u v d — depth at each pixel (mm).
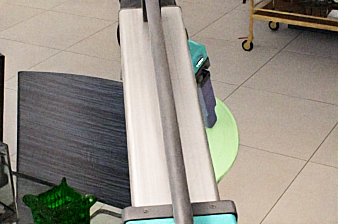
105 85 1700
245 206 2786
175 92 719
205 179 621
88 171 1778
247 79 3905
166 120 627
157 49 713
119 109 1693
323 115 3483
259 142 3252
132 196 611
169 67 753
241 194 2864
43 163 1813
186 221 534
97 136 1742
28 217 1861
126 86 729
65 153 1789
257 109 3562
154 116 689
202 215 577
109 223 2706
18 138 1804
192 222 537
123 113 1689
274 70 4006
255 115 3502
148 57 767
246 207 2779
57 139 1786
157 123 681
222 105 1163
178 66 754
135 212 578
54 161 1804
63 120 1768
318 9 4225
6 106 3669
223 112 1159
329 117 3462
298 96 3688
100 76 3993
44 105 1771
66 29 4725
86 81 1720
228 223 571
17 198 1850
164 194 607
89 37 4573
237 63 4114
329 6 4272
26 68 4128
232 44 4393
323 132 3323
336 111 3519
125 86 731
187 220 535
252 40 4254
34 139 1800
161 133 670
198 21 4802
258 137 3296
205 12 4973
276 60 4140
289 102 3625
